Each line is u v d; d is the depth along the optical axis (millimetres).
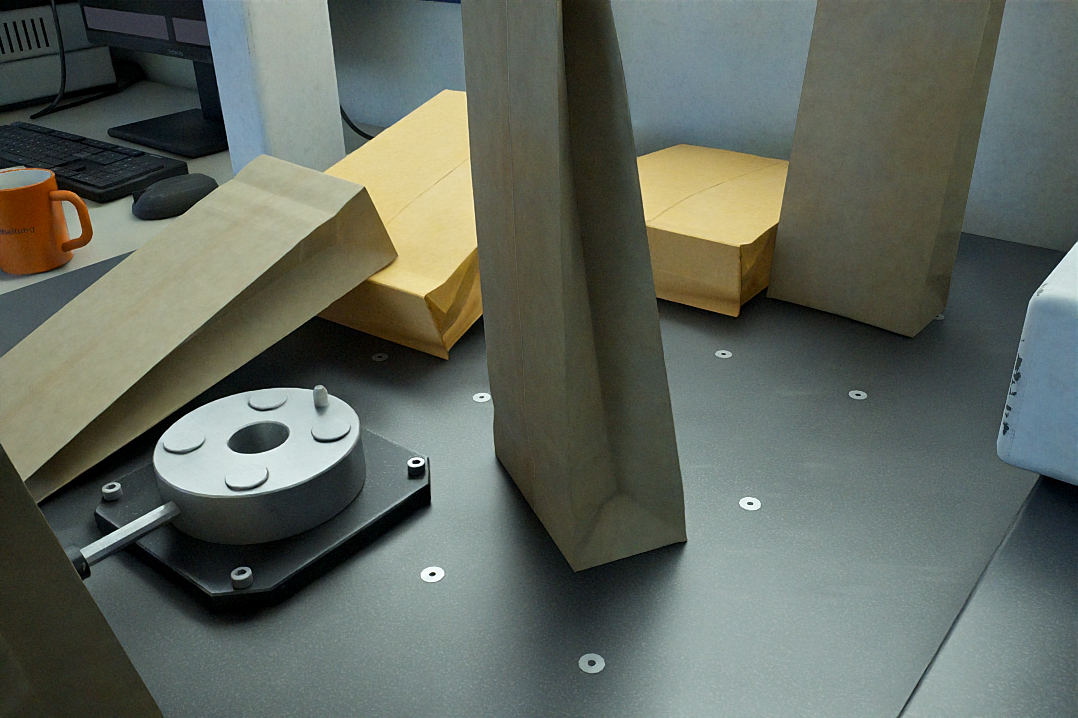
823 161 722
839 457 574
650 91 1220
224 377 622
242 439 546
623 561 496
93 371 590
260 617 468
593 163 418
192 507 493
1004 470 558
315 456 514
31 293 833
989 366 668
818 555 496
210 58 1424
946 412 616
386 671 434
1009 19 935
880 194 699
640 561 496
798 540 507
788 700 413
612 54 383
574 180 427
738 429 605
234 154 958
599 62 393
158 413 598
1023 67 943
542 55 383
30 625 339
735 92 1147
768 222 769
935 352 688
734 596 471
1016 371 437
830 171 720
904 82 672
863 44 685
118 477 578
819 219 734
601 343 461
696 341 715
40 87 1753
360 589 483
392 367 693
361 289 705
